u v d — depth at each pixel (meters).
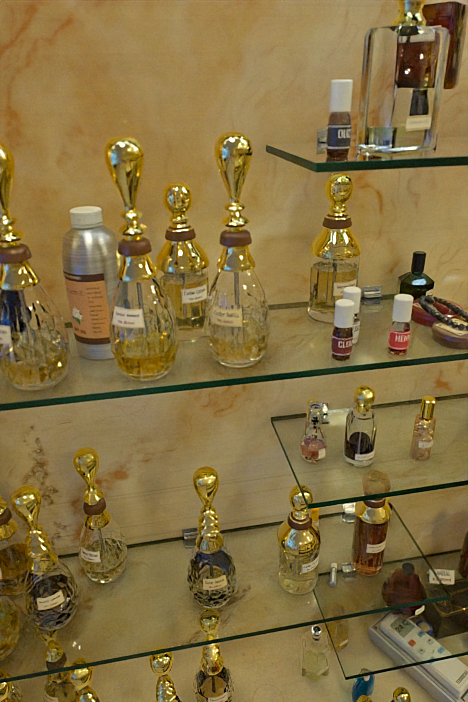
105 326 0.631
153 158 0.691
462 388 0.959
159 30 0.629
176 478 0.928
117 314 0.564
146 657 1.121
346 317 0.612
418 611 0.985
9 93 0.629
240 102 0.680
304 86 0.686
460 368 0.938
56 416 0.831
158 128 0.676
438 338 0.670
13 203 0.683
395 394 0.936
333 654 1.119
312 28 0.658
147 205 0.715
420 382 0.935
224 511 0.983
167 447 0.896
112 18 0.616
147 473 0.912
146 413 0.859
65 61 0.626
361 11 0.660
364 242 0.798
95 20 0.613
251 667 1.097
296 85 0.684
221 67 0.659
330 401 0.917
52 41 0.615
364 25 0.668
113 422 0.855
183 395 0.857
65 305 0.755
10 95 0.630
